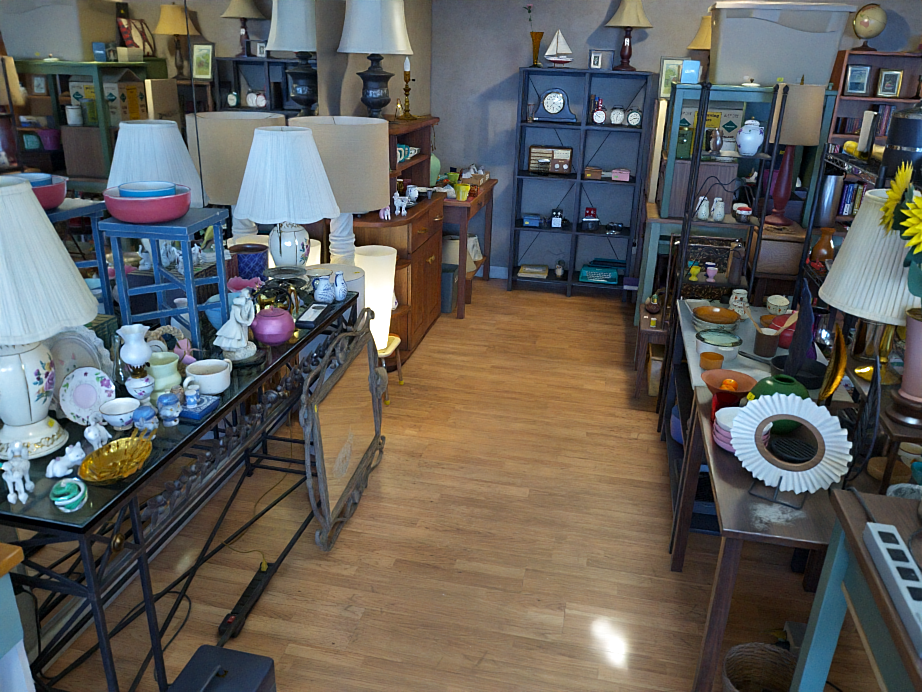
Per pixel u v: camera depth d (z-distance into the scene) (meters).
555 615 2.366
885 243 1.792
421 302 4.375
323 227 3.798
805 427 2.126
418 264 4.225
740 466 1.907
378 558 2.607
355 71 4.002
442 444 3.389
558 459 3.294
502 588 2.480
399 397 3.839
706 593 2.485
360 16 3.508
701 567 2.614
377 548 2.660
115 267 2.048
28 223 1.471
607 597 2.453
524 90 5.381
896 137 2.428
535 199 5.690
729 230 3.997
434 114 5.624
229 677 1.801
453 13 5.337
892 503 1.436
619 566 2.606
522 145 5.524
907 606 1.112
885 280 1.793
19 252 1.447
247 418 2.050
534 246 5.824
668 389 3.384
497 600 2.424
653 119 4.989
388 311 3.658
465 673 2.130
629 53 4.994
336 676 2.105
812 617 1.561
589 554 2.665
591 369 4.266
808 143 3.484
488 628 2.303
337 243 3.333
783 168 3.626
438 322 4.936
